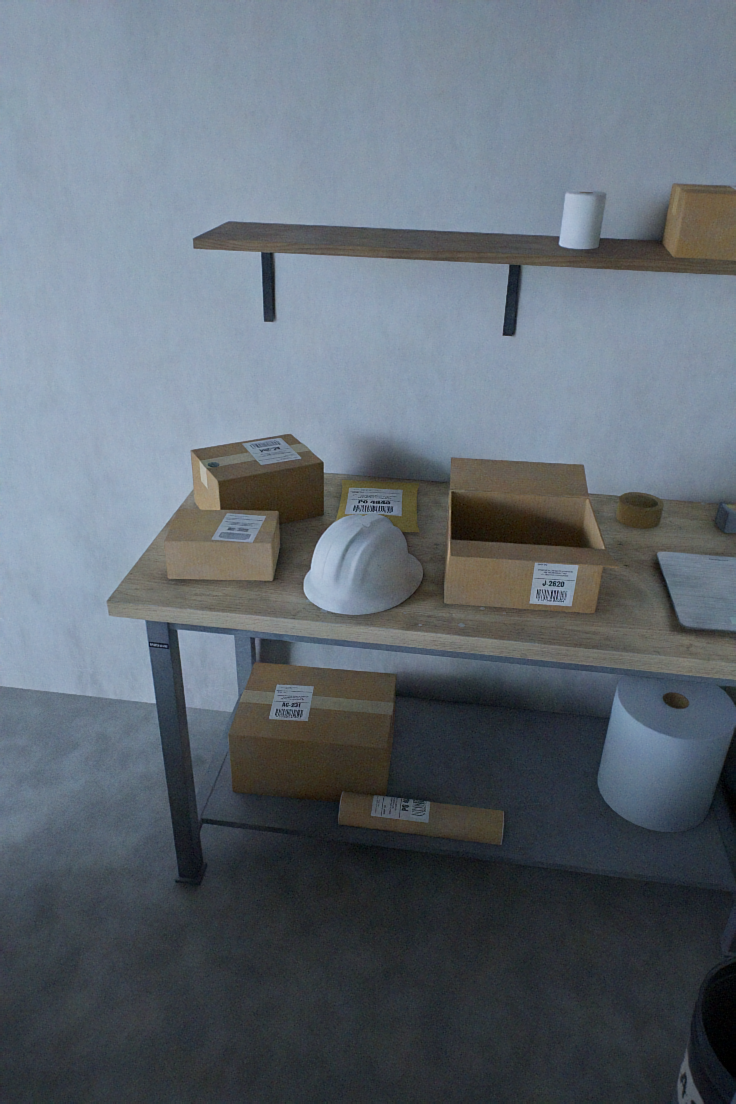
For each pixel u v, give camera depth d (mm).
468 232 1873
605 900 2096
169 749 1897
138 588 1688
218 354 2109
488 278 1927
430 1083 1701
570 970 1927
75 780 2413
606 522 1995
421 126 1794
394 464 2188
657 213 1812
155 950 1947
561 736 2374
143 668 2654
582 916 2054
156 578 1724
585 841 2044
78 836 2235
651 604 1679
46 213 1998
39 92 1869
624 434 2062
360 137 1822
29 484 2377
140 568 1758
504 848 2019
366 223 1906
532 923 2033
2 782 2399
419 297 1970
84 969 1902
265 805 2122
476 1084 1702
